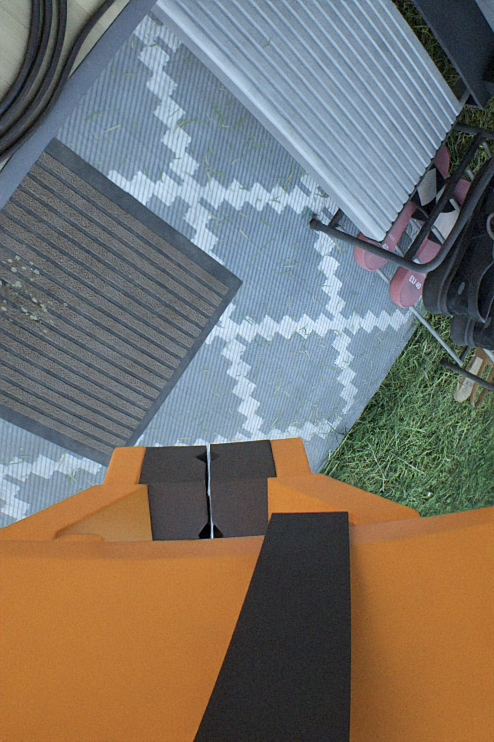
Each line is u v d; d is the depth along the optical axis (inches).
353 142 38.73
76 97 10.97
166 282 45.83
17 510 44.99
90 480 47.33
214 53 32.92
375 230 41.19
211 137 44.92
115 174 42.37
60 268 41.99
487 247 42.58
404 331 59.48
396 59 38.83
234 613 2.13
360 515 3.28
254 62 34.23
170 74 42.38
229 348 50.16
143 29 40.76
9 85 10.41
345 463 60.59
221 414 51.48
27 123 10.71
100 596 2.27
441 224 52.41
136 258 44.29
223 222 47.07
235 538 2.69
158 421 48.82
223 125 45.06
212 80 43.92
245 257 48.73
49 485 45.77
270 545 2.42
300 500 3.67
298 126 36.42
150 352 46.67
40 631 2.07
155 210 44.35
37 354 42.62
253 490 3.97
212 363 49.77
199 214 46.00
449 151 56.68
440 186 50.05
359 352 57.14
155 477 4.07
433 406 63.65
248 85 34.29
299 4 34.65
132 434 47.80
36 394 43.35
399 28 38.31
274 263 50.13
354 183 39.39
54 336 42.89
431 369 63.45
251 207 47.83
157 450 4.46
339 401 57.67
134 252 44.12
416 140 41.16
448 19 38.96
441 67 53.97
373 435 61.65
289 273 51.06
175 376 48.33
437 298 43.83
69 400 44.57
